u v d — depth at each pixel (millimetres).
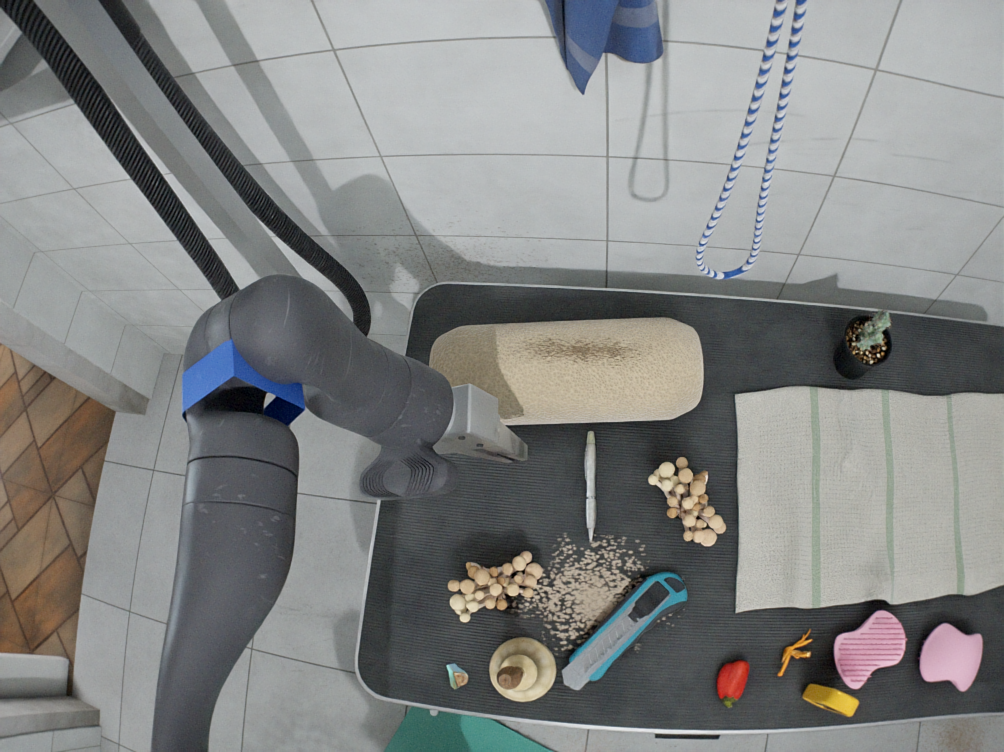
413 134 800
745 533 779
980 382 794
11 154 846
